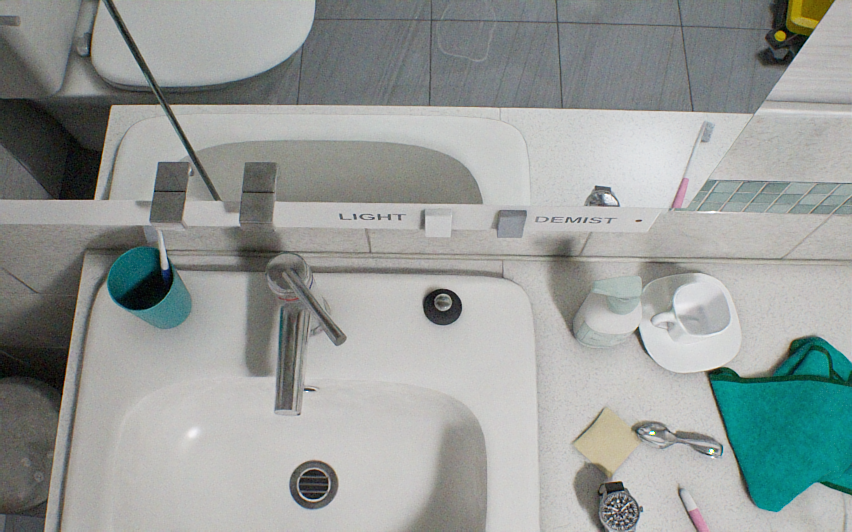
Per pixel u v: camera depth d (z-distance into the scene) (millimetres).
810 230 907
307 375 920
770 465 882
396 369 921
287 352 824
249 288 954
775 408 910
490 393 912
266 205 520
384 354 927
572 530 884
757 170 769
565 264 992
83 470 878
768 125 688
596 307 880
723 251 973
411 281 958
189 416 1005
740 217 876
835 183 795
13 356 1574
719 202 842
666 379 943
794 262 990
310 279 811
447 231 568
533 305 974
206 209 556
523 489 876
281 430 1024
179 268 988
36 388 1425
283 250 991
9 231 943
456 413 957
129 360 922
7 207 555
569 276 987
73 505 865
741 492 898
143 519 932
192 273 960
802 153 734
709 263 992
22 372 1719
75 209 558
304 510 993
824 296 979
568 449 915
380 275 961
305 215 563
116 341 930
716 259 990
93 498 868
